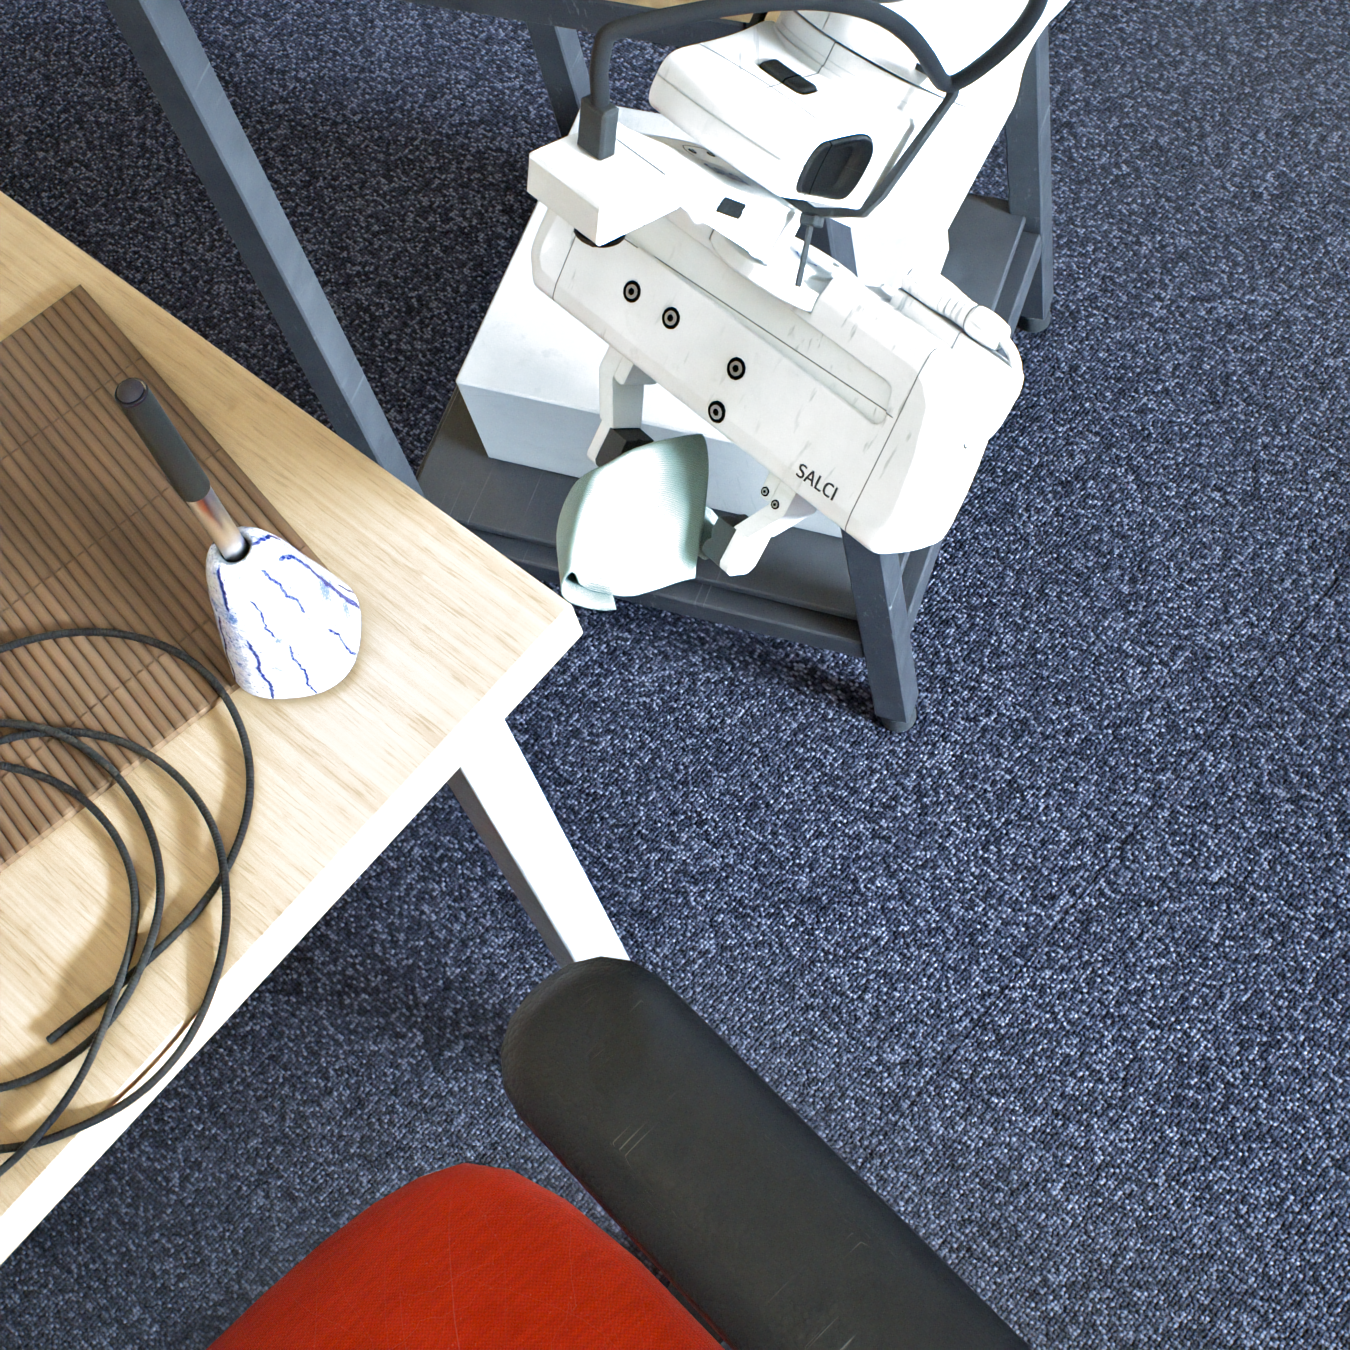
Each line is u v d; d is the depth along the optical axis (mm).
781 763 1664
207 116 1248
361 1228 1033
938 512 788
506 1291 978
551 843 1097
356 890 1674
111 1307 1559
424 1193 1029
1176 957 1547
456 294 1917
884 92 743
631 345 840
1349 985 1518
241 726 897
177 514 951
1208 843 1581
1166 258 1813
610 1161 792
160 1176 1597
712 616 1594
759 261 789
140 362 992
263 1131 1600
